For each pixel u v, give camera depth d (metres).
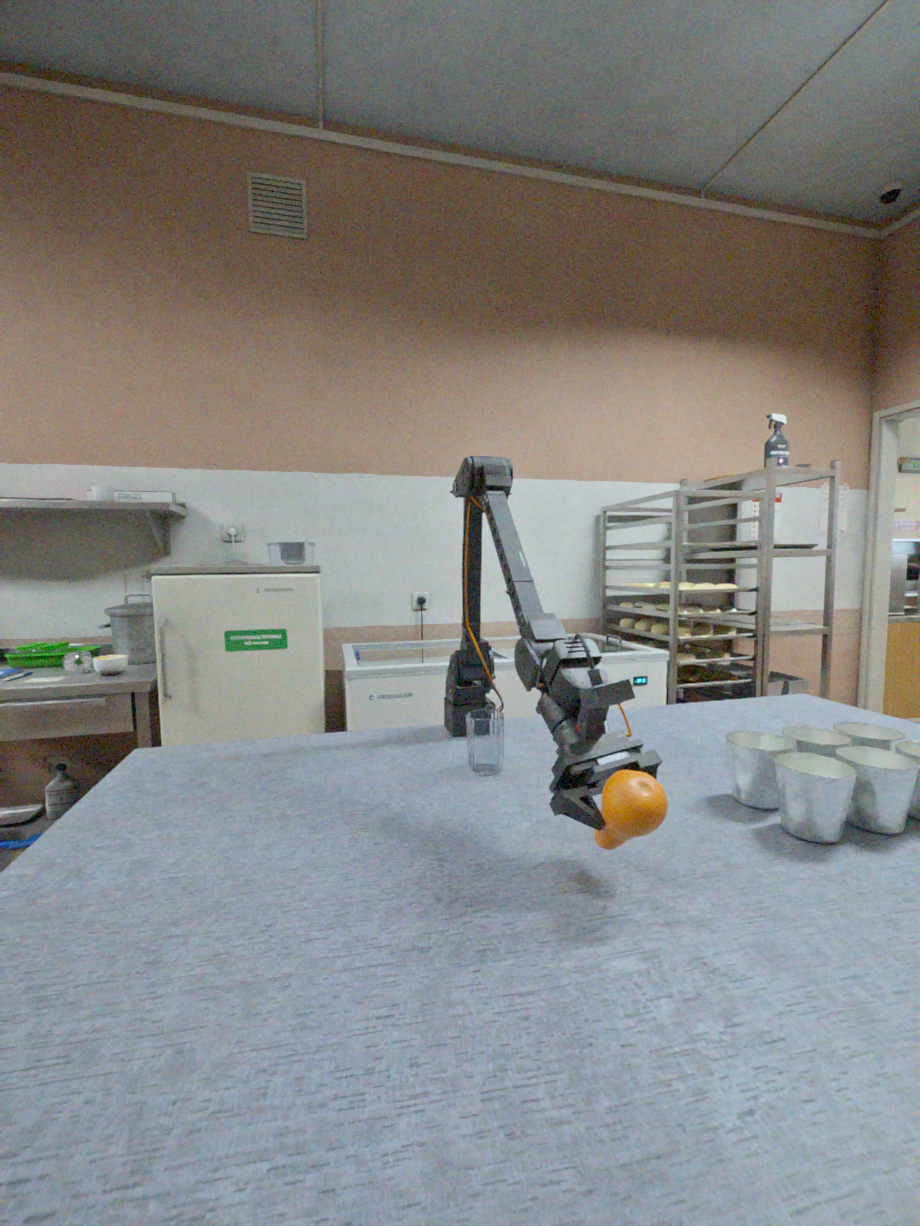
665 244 2.782
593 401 2.755
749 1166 0.307
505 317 2.608
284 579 1.809
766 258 2.934
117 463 2.256
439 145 2.469
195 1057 0.380
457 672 1.071
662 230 2.772
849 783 0.644
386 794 0.821
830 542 2.435
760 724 1.159
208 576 1.753
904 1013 0.411
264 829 0.714
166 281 2.246
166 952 0.486
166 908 0.549
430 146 2.460
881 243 3.101
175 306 2.262
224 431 2.346
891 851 0.642
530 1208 0.288
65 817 0.756
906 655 3.425
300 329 2.388
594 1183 0.300
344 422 2.465
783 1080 0.358
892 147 2.536
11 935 0.511
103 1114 0.341
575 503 2.776
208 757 0.993
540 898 0.559
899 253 3.007
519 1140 0.323
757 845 0.659
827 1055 0.376
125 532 2.284
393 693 1.863
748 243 2.900
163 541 2.304
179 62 2.071
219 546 2.378
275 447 2.402
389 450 2.525
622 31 1.971
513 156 2.556
